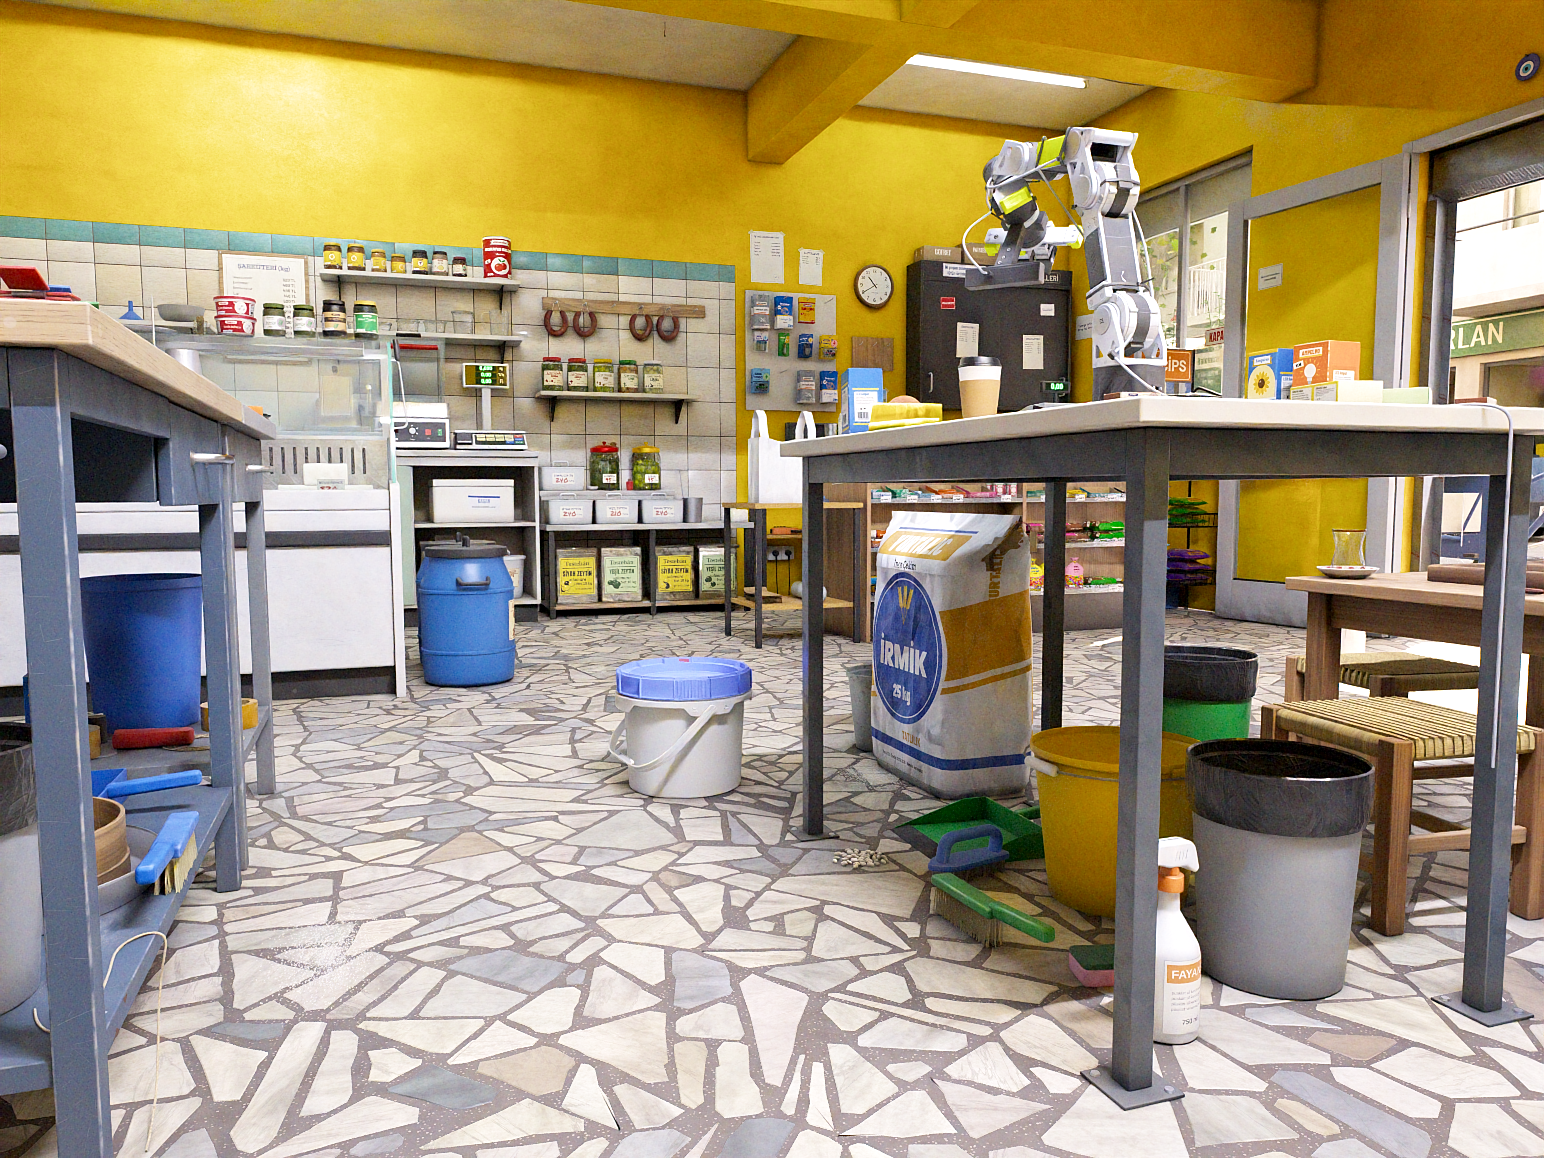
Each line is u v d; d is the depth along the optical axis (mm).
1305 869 1391
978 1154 1094
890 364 6765
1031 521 5237
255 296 5562
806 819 2106
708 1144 1112
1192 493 6113
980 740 2338
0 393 880
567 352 6114
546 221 6022
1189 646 2283
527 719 3207
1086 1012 1389
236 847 1820
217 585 1779
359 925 1681
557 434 6133
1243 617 5542
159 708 2130
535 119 5960
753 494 4721
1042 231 1811
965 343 6724
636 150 6154
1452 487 5470
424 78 5757
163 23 5344
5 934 1009
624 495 6052
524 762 2696
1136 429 1149
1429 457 1271
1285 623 5318
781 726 3097
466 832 2141
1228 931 1450
